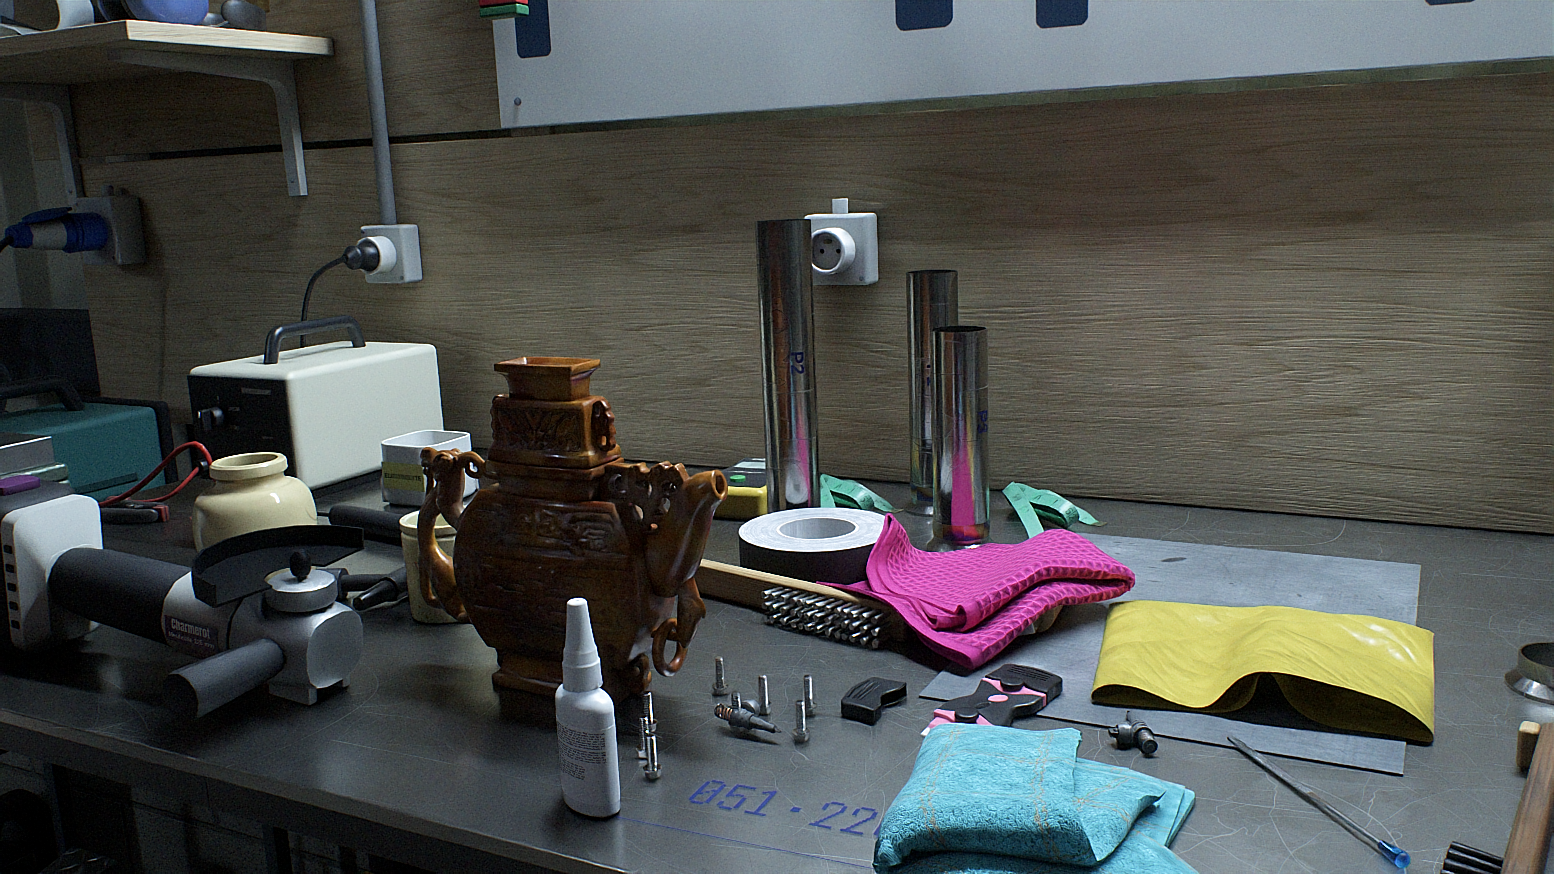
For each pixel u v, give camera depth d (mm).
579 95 1487
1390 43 1095
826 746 778
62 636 977
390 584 1067
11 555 949
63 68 1688
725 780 740
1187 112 1199
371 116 1632
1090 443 1305
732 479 1306
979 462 1129
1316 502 1214
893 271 1368
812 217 1365
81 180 1958
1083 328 1285
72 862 2028
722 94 1401
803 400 1152
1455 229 1116
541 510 844
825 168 1382
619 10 1440
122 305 1973
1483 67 1200
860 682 845
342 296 1752
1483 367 1127
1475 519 1153
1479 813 668
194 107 1815
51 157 1983
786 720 817
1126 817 627
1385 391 1167
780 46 1358
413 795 738
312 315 1786
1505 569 1046
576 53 1478
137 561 944
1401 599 982
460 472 901
